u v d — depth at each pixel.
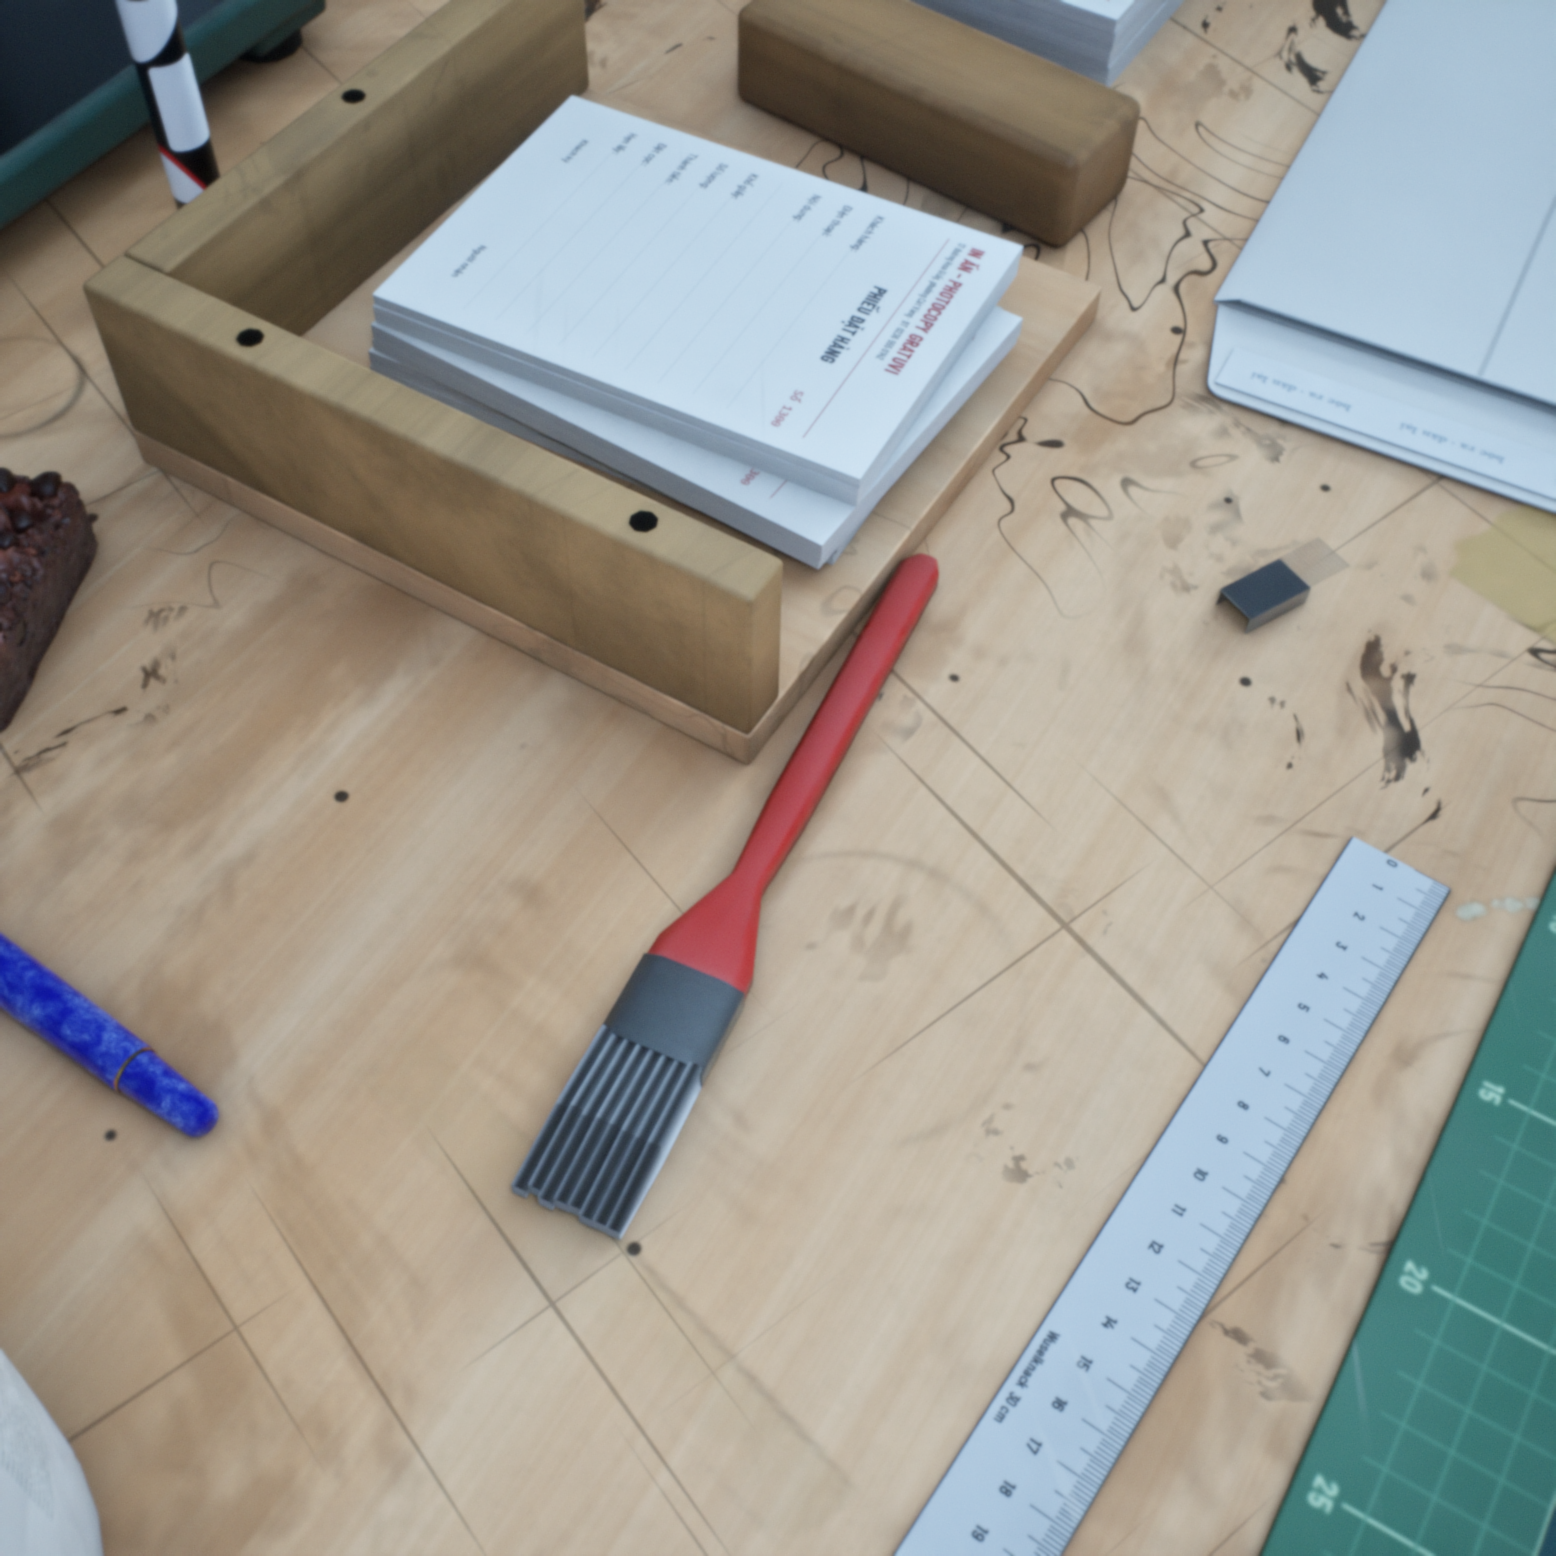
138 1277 0.380
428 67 0.528
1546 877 0.444
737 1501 0.356
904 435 0.484
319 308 0.533
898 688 0.475
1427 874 0.444
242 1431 0.362
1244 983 0.425
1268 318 0.561
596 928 0.431
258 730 0.463
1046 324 0.541
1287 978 0.425
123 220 0.581
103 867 0.439
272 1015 0.416
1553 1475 0.358
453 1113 0.403
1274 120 0.622
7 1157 0.395
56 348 0.545
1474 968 0.429
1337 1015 0.420
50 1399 0.365
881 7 0.598
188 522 0.505
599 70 0.633
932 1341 0.375
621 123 0.548
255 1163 0.395
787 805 0.441
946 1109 0.405
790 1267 0.384
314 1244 0.385
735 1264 0.384
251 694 0.470
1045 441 0.529
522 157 0.538
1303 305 0.559
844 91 0.590
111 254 0.571
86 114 0.559
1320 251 0.574
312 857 0.441
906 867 0.443
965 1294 0.381
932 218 0.524
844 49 0.583
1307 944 0.431
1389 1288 0.380
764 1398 0.368
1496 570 0.503
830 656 0.478
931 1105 0.406
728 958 0.416
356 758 0.459
